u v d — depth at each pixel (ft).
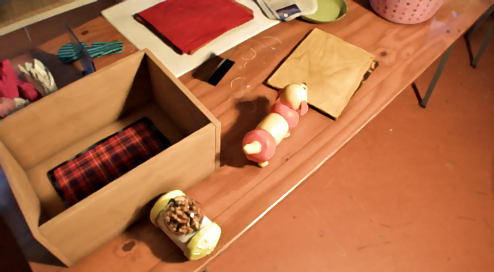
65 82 2.932
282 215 5.085
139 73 2.551
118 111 2.663
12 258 4.350
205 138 2.136
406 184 5.540
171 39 3.242
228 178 2.523
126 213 2.095
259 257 4.702
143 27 3.419
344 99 3.002
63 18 7.325
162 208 2.089
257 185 2.509
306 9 3.625
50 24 7.185
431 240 4.998
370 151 5.866
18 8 3.553
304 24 3.639
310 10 3.626
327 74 3.142
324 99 2.964
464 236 5.062
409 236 5.017
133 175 1.887
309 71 3.148
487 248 4.961
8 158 1.970
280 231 4.941
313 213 5.138
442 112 6.547
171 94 2.450
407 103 6.597
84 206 1.760
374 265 4.733
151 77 2.611
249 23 3.569
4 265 4.281
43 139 2.322
